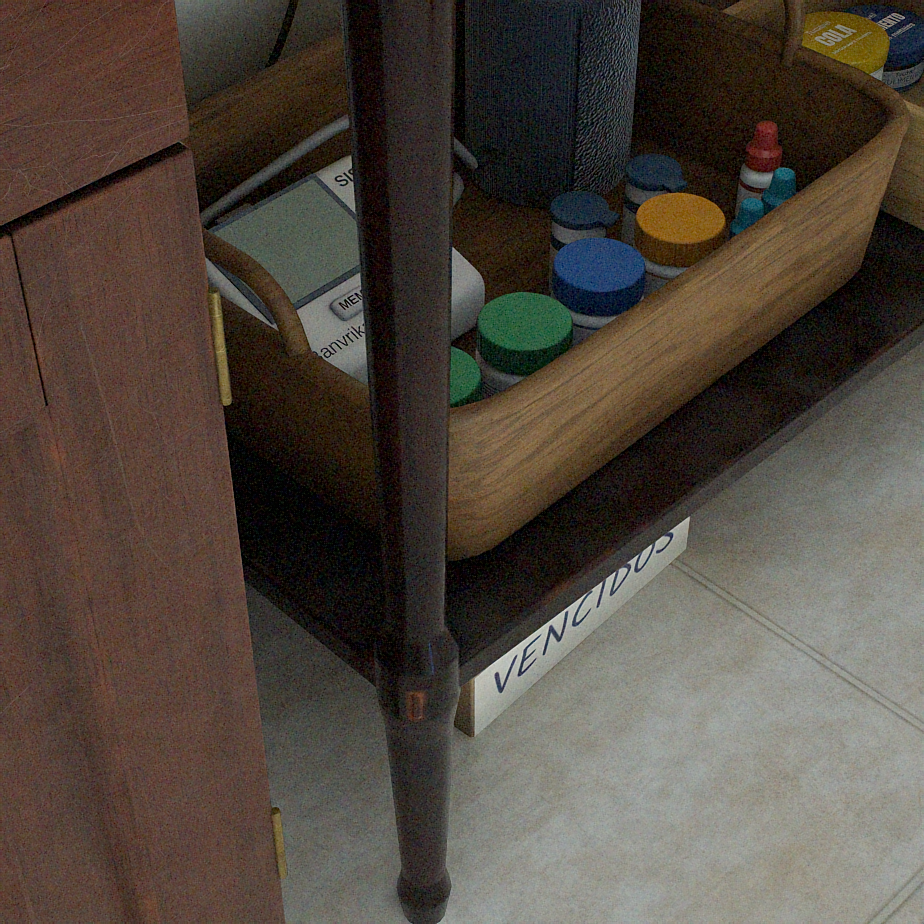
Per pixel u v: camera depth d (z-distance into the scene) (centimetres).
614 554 83.3
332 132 95.3
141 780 62.9
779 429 89.7
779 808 95.4
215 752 65.3
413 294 62.8
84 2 44.8
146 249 50.5
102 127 47.2
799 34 97.3
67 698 59.0
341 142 101.8
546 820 94.9
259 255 89.3
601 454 85.8
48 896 62.9
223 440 57.0
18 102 44.8
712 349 88.9
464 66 106.9
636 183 95.4
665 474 87.0
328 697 101.2
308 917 90.5
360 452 79.4
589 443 84.1
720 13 100.8
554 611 81.8
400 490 69.4
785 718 100.0
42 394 50.4
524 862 92.9
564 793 96.2
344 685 101.9
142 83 47.4
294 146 94.5
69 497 53.2
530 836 94.1
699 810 95.3
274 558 82.8
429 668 76.0
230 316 80.2
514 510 81.9
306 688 101.7
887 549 109.9
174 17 47.1
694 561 109.2
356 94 58.0
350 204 92.9
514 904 91.0
